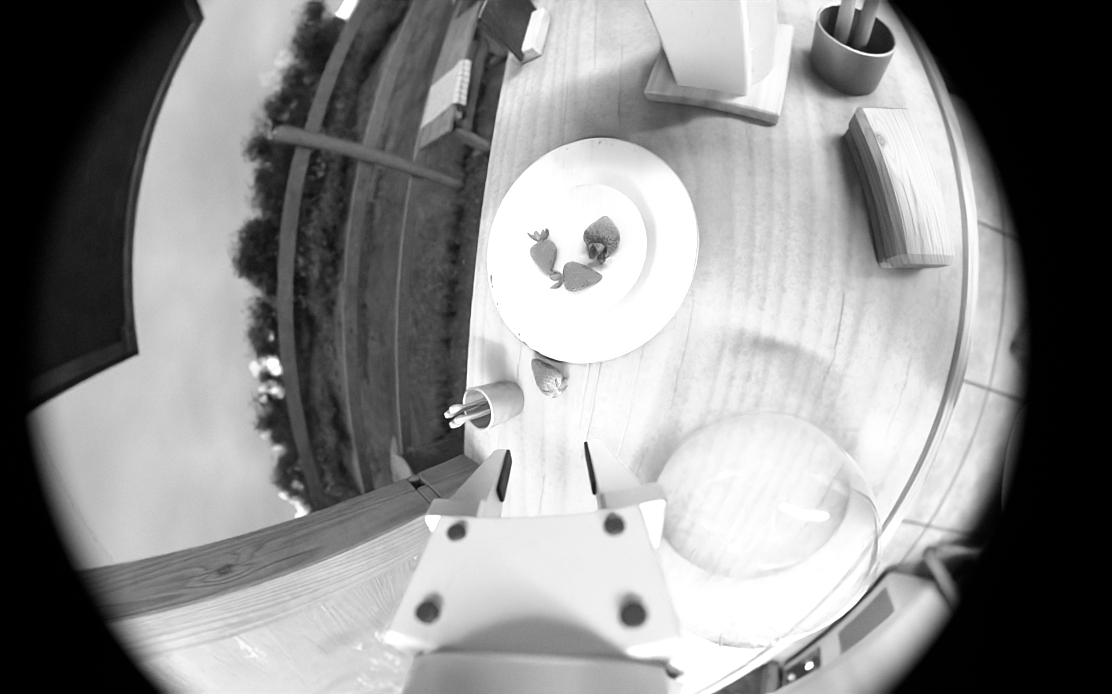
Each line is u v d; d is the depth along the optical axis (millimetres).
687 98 139
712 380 173
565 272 212
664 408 198
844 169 85
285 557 144
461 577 51
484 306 320
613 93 185
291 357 1129
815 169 101
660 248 176
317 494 1308
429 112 1164
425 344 2106
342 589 173
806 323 125
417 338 2191
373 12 3990
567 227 234
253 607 98
